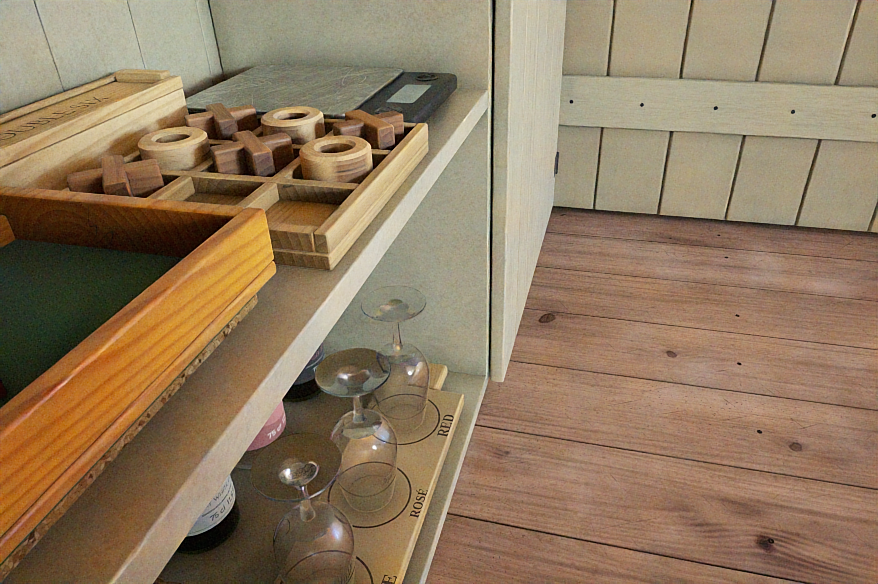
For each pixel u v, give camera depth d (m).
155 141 0.415
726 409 0.875
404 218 0.407
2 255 0.309
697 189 1.328
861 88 1.139
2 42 0.436
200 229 0.289
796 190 1.278
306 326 0.286
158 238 0.298
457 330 0.785
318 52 0.644
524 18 0.657
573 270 1.209
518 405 0.896
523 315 1.084
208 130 0.460
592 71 1.260
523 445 0.830
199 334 0.250
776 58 1.164
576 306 1.104
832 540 0.694
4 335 0.250
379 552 0.567
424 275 0.755
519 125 0.708
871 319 1.044
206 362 0.265
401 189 0.415
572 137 1.340
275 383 0.262
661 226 1.353
